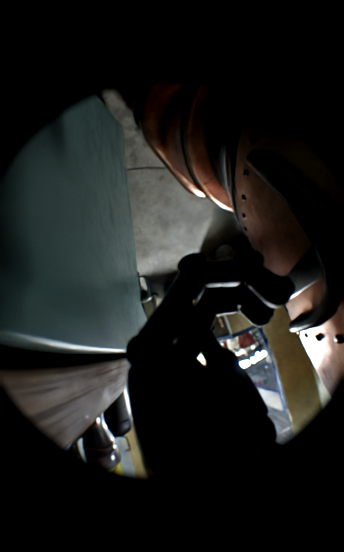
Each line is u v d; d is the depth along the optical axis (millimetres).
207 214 863
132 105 199
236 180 109
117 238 155
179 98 116
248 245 1161
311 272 55
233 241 1205
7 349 181
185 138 151
